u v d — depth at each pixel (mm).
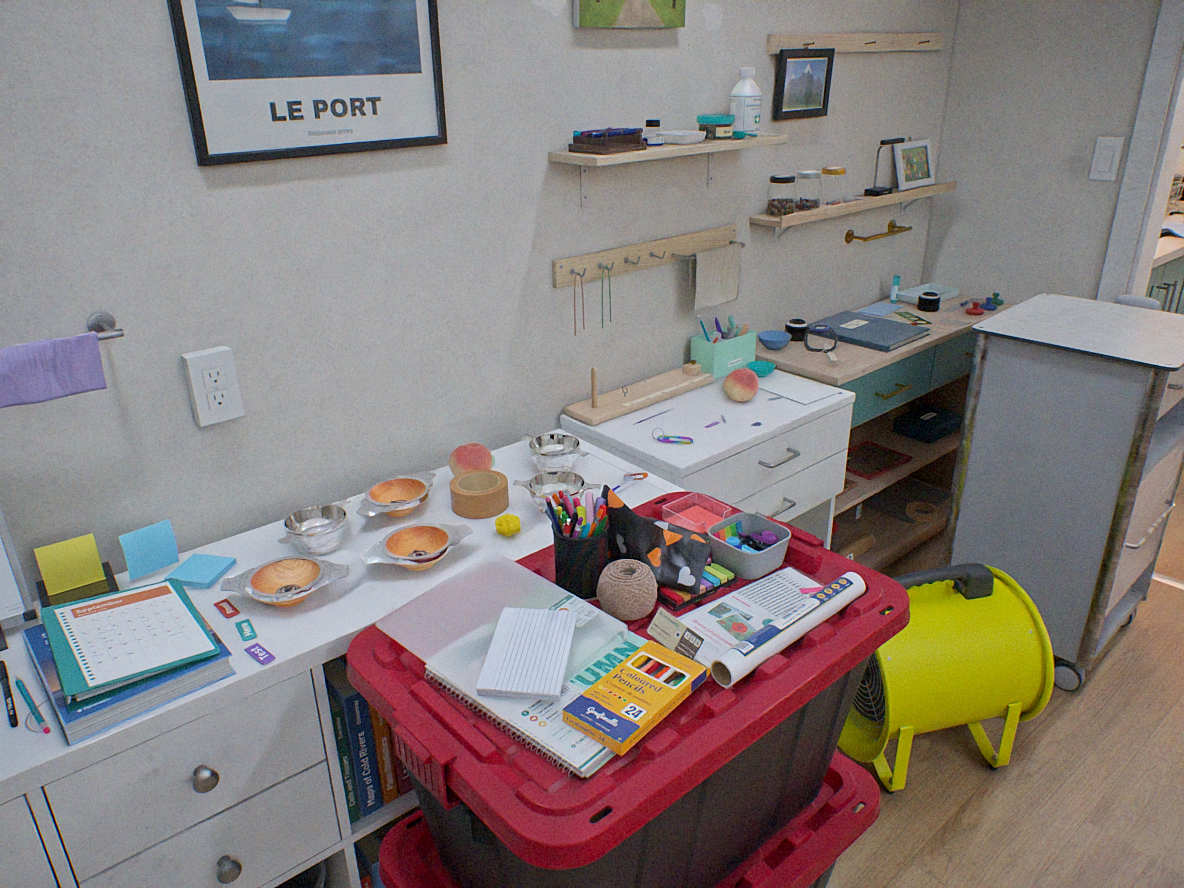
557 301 1907
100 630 1176
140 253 1333
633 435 1877
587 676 1122
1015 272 2679
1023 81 2512
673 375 2160
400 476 1611
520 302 1841
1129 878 1709
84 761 1056
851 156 2460
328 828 1334
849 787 1420
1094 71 2371
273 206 1444
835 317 2534
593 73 1791
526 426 1955
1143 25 2259
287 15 1363
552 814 917
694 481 1770
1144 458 1910
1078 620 2125
